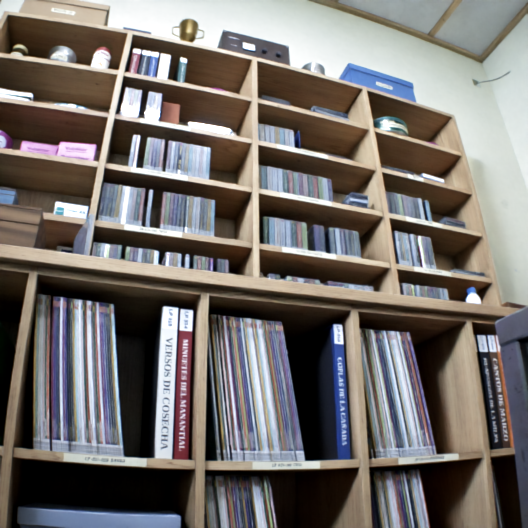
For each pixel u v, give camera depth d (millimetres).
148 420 1055
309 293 1094
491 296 1608
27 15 1442
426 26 2440
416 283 1601
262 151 1549
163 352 981
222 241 1331
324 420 1108
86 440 866
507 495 1367
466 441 1159
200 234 1325
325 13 2286
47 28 1492
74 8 1520
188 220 1331
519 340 252
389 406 1104
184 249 1356
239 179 1605
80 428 873
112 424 896
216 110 1631
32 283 920
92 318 973
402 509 1001
